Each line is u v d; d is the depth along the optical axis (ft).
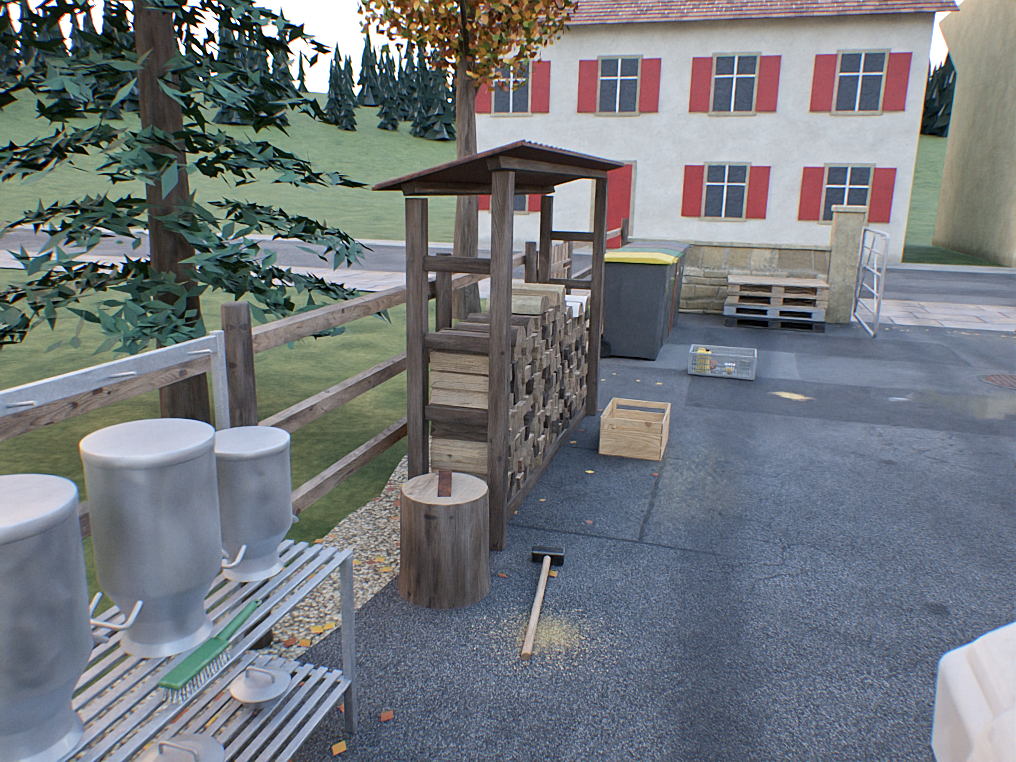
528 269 20.288
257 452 6.631
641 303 25.238
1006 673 3.626
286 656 9.266
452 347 11.607
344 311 11.267
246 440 6.879
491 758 7.696
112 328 13.377
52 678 4.576
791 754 7.842
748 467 15.986
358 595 10.673
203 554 5.809
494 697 8.615
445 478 10.744
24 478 4.905
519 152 10.742
